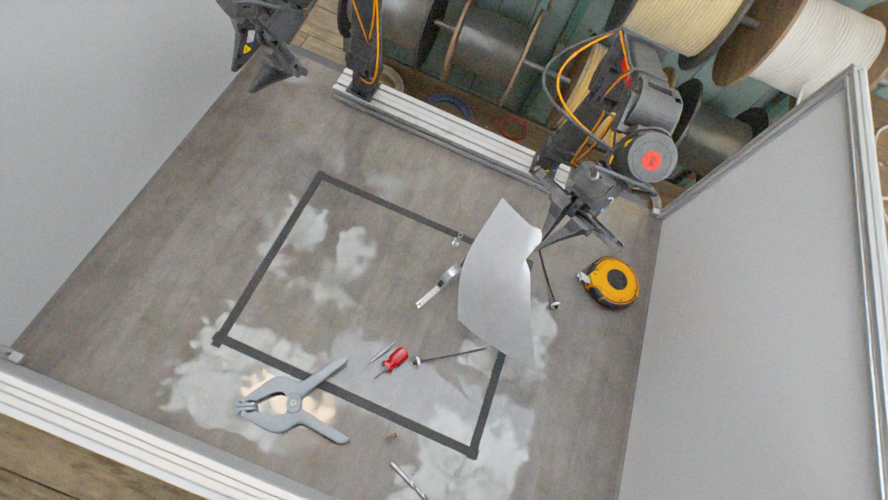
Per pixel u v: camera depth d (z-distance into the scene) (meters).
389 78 2.272
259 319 0.967
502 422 0.980
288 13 0.680
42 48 0.678
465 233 1.151
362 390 0.950
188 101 1.059
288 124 1.178
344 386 0.946
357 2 0.901
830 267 0.704
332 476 0.875
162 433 0.685
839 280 0.680
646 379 1.046
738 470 0.710
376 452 0.908
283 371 0.934
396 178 1.176
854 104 0.767
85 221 0.907
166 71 0.949
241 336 0.946
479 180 1.226
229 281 0.986
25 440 1.514
